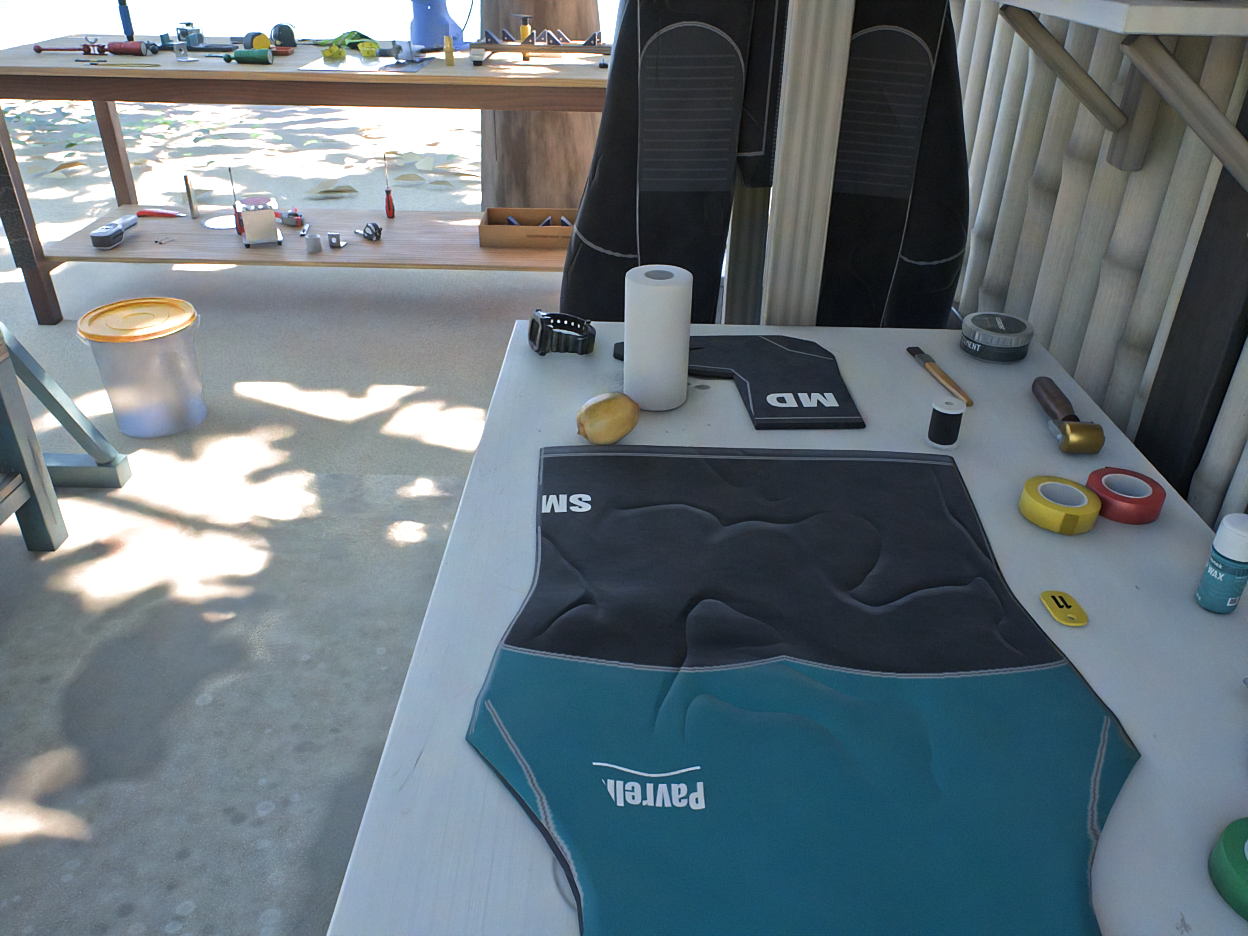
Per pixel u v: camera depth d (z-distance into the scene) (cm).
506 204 418.3
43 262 306.1
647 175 125.1
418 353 299.5
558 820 49.5
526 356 102.1
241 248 316.4
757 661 60.5
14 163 290.7
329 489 228.8
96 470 224.7
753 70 119.7
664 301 85.8
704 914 45.0
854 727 55.8
